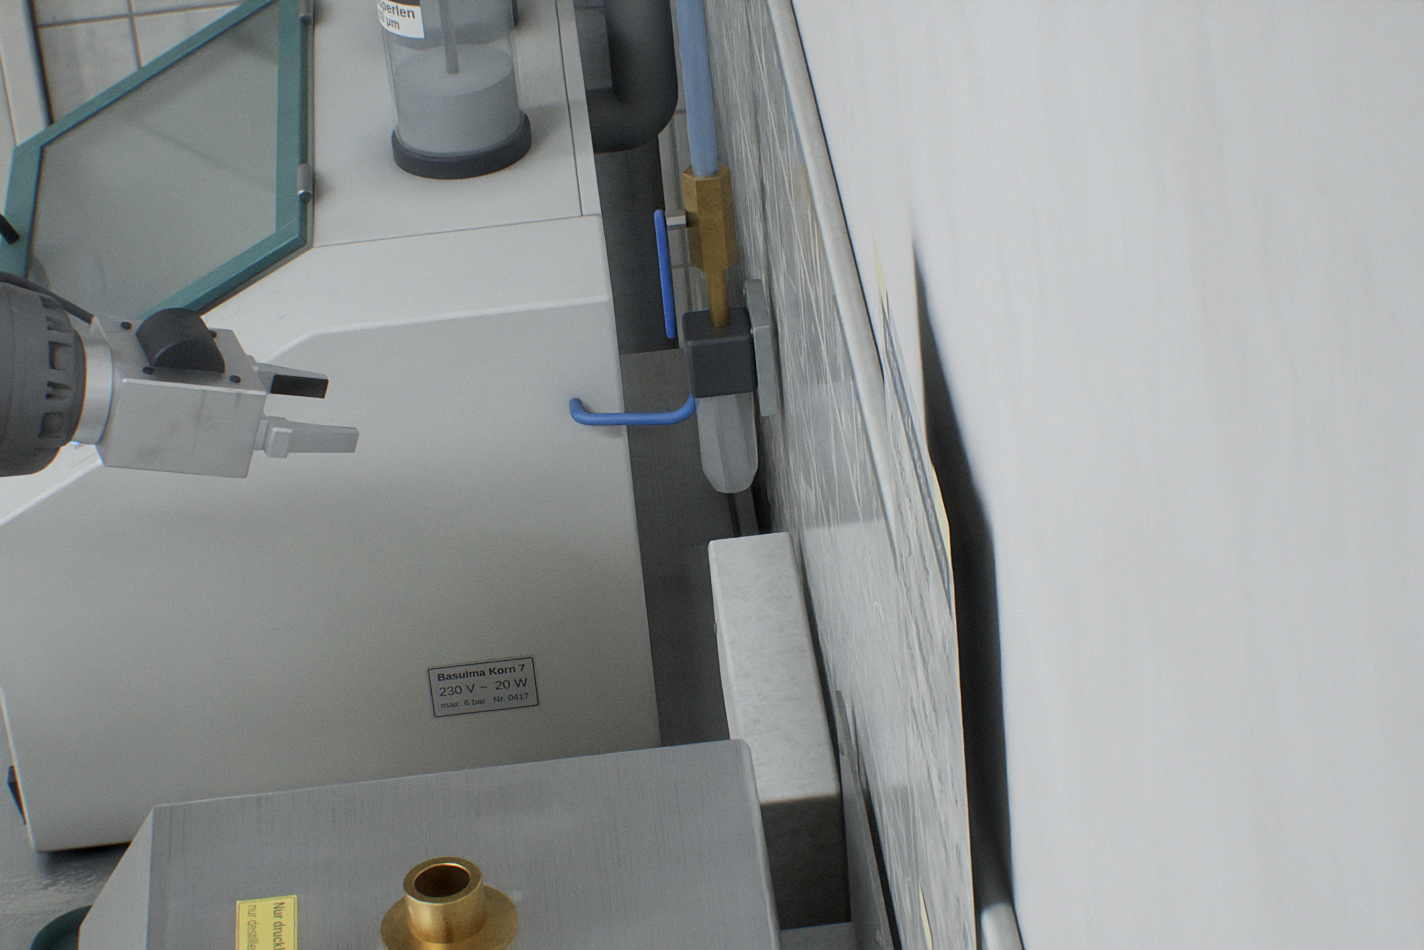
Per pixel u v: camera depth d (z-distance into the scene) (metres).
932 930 1.624
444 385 2.579
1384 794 0.699
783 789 2.234
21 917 2.687
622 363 3.251
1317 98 0.688
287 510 2.615
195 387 2.188
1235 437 0.818
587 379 2.585
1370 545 0.687
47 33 3.542
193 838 2.120
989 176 1.226
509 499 2.624
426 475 2.610
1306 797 0.781
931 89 1.378
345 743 2.706
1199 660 0.904
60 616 2.641
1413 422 0.639
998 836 1.448
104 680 2.668
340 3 2.973
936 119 1.373
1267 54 0.731
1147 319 0.924
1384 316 0.653
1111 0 0.922
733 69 2.614
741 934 2.011
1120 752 1.066
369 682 2.684
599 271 2.586
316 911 2.057
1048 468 1.159
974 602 1.438
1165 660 0.959
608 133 2.984
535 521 2.633
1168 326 0.893
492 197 2.687
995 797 1.442
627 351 3.517
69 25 3.540
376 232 2.658
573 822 2.104
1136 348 0.948
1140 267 0.926
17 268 2.881
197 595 2.641
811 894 2.264
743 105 2.537
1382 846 0.706
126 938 2.084
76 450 2.616
